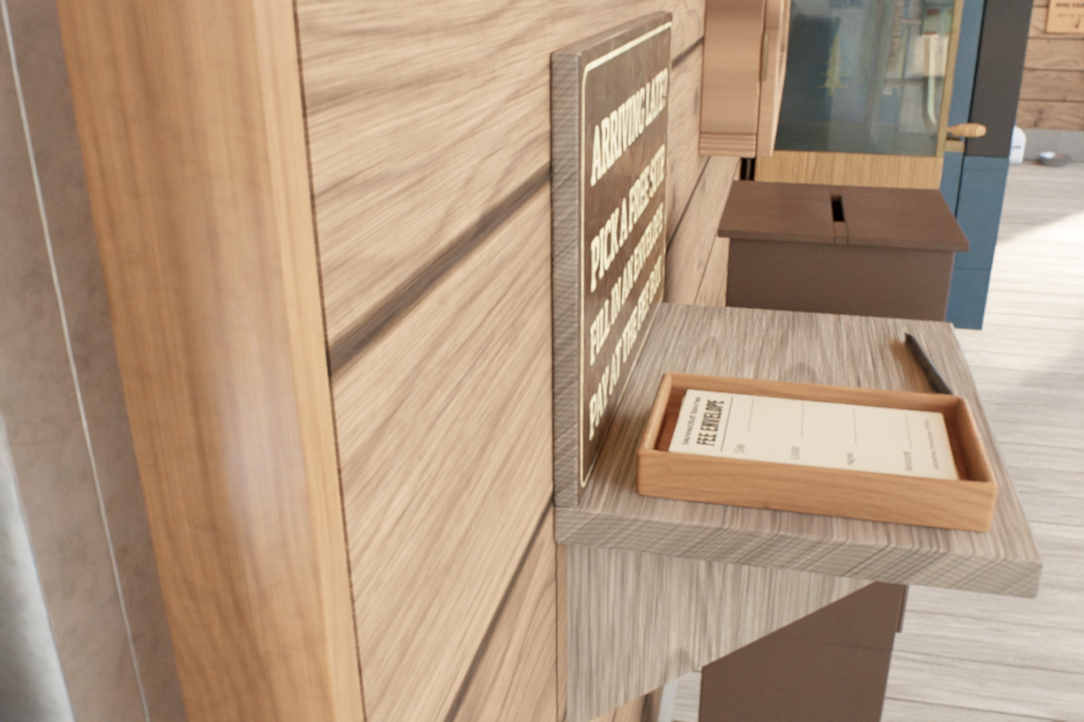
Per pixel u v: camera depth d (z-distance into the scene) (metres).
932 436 0.610
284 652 0.290
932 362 0.779
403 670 0.351
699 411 0.647
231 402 0.261
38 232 0.230
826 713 1.094
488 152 0.401
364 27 0.276
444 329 0.365
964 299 3.214
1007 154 3.021
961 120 3.017
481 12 0.377
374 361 0.303
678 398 0.691
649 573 0.629
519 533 0.506
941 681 1.817
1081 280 4.031
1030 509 2.376
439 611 0.386
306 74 0.245
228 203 0.239
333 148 0.264
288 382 0.254
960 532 0.550
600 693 0.675
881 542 0.542
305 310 0.256
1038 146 6.319
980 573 0.533
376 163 0.292
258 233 0.240
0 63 0.214
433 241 0.346
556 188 0.509
